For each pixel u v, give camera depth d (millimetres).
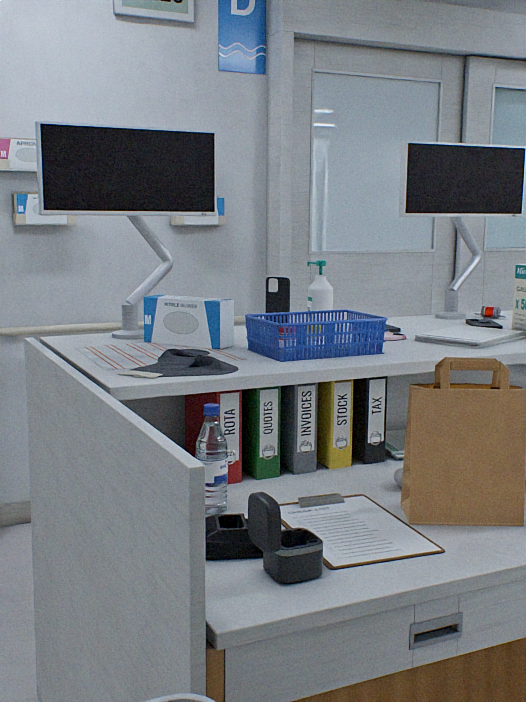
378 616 1322
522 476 1593
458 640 1404
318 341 1955
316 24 3835
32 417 2214
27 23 3438
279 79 3820
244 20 3834
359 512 1650
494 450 1586
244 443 1901
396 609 1335
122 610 1491
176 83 3745
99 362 1892
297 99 3971
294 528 1413
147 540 1324
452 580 1363
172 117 3761
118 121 3659
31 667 2570
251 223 4009
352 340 1996
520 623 1461
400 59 4182
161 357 1918
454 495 1593
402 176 2550
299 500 1682
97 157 2128
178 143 2215
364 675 1327
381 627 1328
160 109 3732
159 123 3739
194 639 1169
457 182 2628
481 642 1428
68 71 3536
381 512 1651
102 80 3603
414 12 4050
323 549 1467
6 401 3633
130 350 2057
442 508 1597
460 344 2161
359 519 1612
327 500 1696
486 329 2357
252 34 3861
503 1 4447
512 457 1588
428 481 1593
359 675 1323
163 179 2212
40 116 3514
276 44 3824
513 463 1588
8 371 3617
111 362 1891
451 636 1393
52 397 1951
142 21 3639
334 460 1938
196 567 1153
